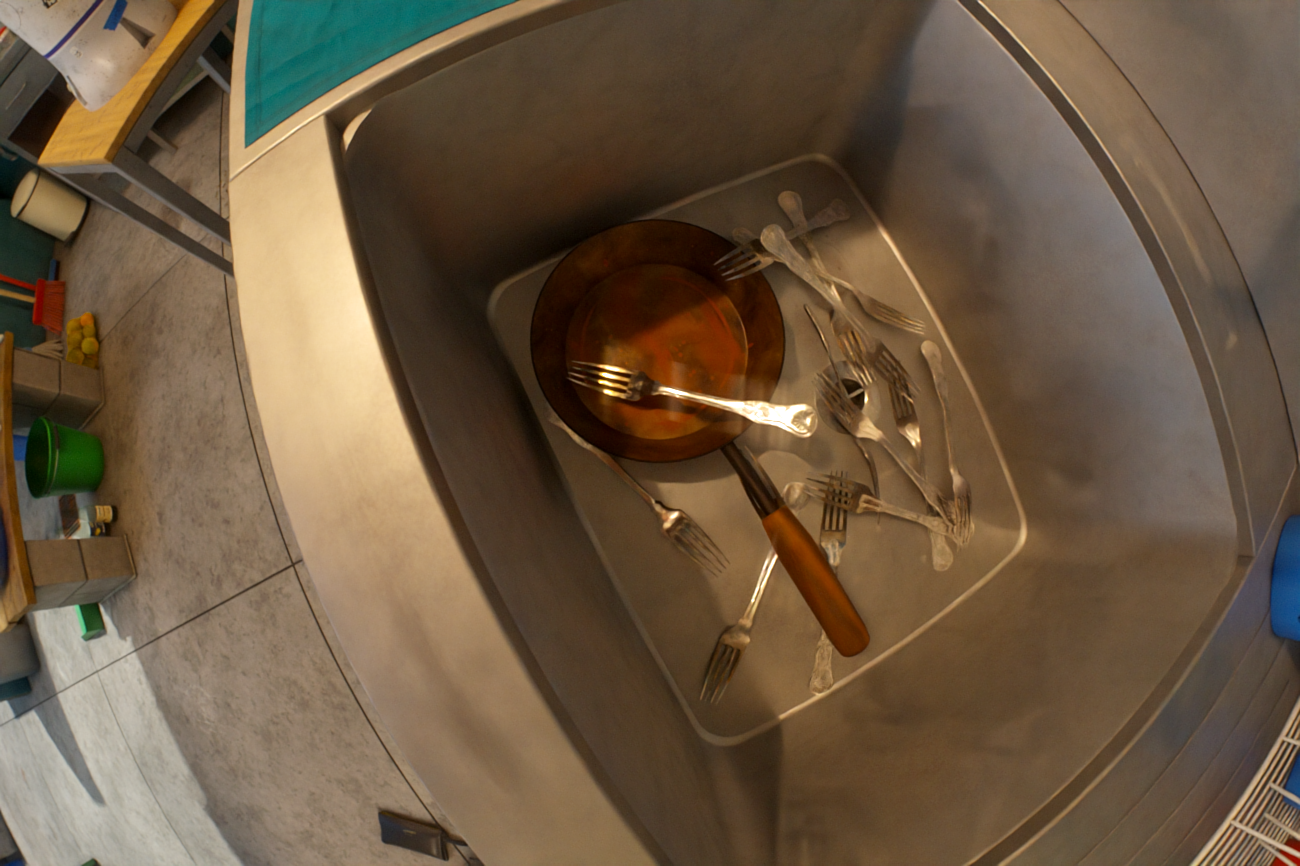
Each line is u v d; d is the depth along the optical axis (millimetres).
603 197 384
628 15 207
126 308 1114
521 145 278
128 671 929
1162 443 212
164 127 1244
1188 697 129
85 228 1186
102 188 436
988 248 321
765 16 238
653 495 409
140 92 299
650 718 254
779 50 277
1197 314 161
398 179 238
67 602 782
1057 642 244
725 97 314
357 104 183
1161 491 220
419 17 181
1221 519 167
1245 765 113
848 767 268
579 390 418
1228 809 107
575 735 146
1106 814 122
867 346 403
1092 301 240
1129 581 233
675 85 282
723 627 393
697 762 303
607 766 150
